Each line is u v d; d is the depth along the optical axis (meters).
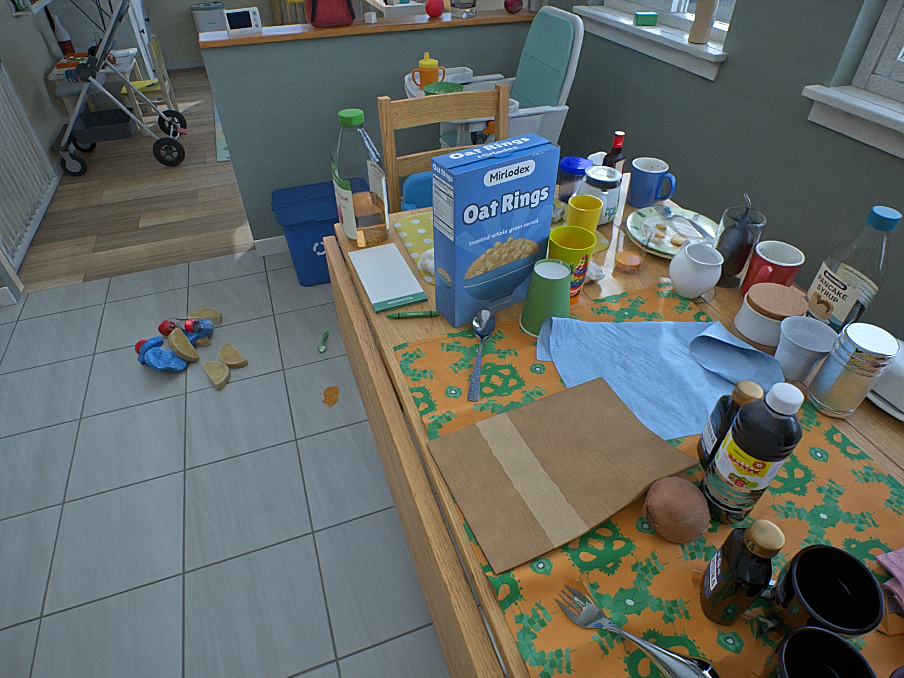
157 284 2.308
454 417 0.762
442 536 0.666
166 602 1.289
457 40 2.197
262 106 2.091
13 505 1.487
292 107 2.133
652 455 0.698
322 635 1.235
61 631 1.233
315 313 2.153
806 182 1.364
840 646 0.448
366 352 0.923
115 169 3.237
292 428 1.704
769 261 0.918
